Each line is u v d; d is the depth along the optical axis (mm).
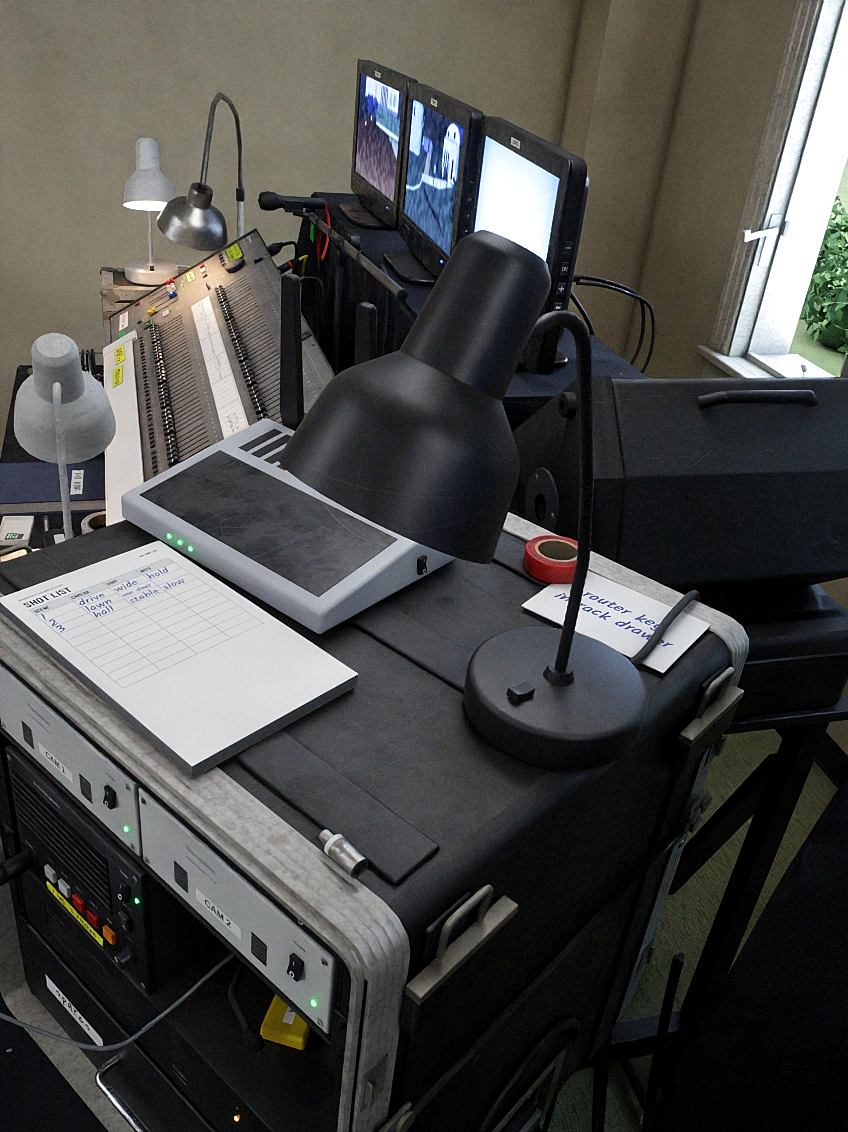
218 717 701
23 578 846
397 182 2259
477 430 482
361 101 2509
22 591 810
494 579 929
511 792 687
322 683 745
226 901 711
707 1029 728
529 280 487
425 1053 684
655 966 2151
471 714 732
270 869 604
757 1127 742
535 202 1510
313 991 668
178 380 1976
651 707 792
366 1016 585
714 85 3077
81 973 990
